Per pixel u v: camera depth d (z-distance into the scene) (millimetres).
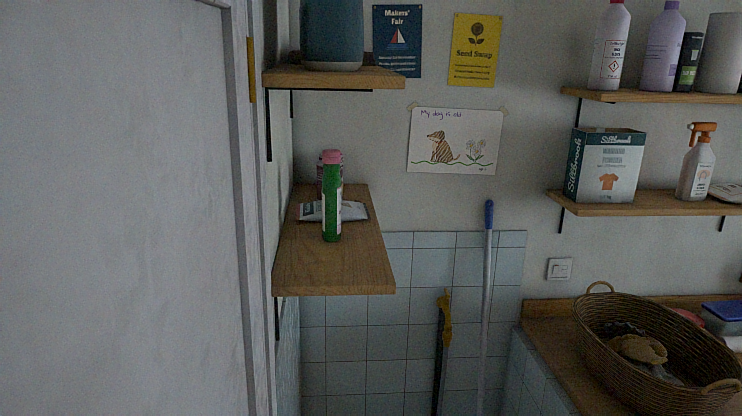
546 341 1611
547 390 1481
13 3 189
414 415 1860
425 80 1470
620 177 1459
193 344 440
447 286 1693
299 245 1060
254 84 681
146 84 329
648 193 1594
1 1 182
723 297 1799
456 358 1792
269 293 852
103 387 264
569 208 1460
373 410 1836
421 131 1516
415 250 1638
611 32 1321
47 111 212
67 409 227
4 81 184
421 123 1508
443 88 1483
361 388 1799
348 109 1478
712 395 1164
